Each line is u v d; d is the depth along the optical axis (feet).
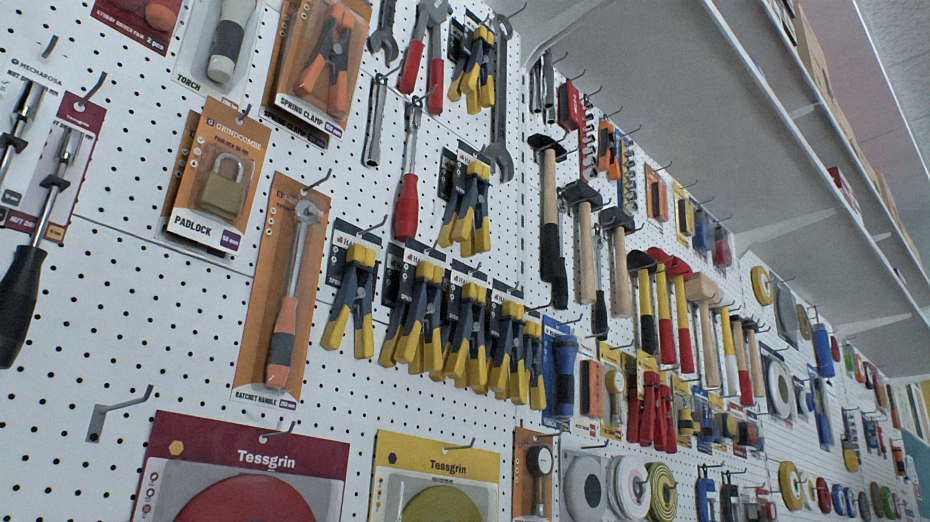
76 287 2.087
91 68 2.299
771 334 7.755
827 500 7.630
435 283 3.109
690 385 5.583
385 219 2.936
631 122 5.683
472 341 3.270
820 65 8.341
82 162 2.176
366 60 3.424
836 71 11.012
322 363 2.740
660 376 5.121
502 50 4.391
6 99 1.897
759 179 6.456
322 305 2.814
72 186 2.136
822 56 8.758
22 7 2.172
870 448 10.289
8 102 1.899
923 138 13.058
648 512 4.390
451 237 3.473
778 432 7.062
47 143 2.107
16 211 1.998
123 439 2.083
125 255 2.230
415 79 3.550
